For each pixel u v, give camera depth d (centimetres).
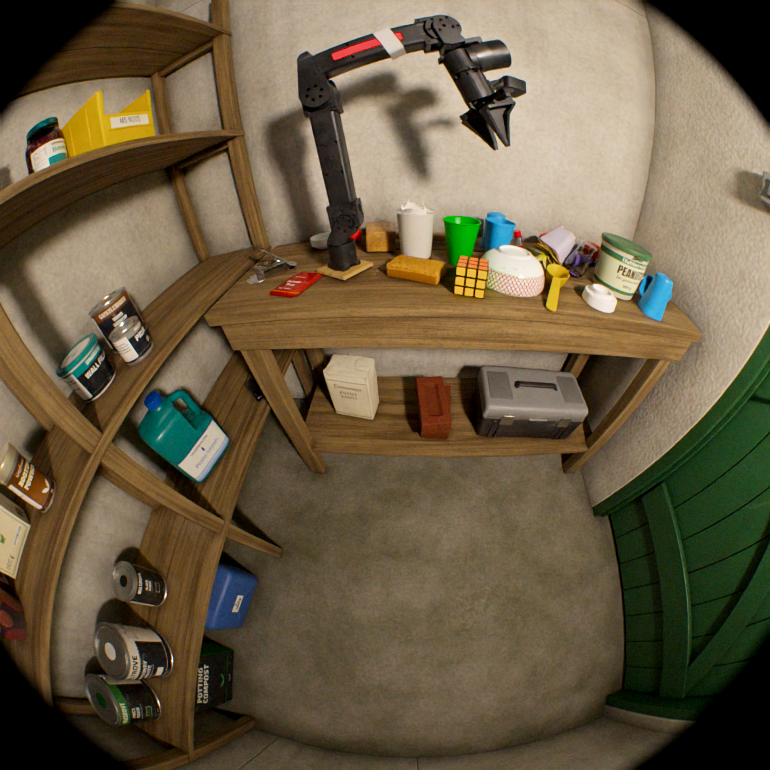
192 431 59.6
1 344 9.6
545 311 43.2
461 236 49.4
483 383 89.2
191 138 34.0
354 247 52.3
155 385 65.8
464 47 20.9
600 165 47.1
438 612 69.8
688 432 43.2
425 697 47.1
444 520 93.8
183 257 72.2
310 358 108.5
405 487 104.9
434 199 67.0
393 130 52.8
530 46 25.4
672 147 26.3
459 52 20.3
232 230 75.9
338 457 116.5
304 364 117.6
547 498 93.8
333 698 47.6
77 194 23.1
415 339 51.9
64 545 15.3
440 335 50.6
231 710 37.2
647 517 56.8
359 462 114.3
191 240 72.8
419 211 47.9
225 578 62.6
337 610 72.2
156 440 49.7
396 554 86.2
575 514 86.4
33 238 18.6
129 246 48.9
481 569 78.8
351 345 54.3
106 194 35.1
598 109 33.7
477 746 27.7
